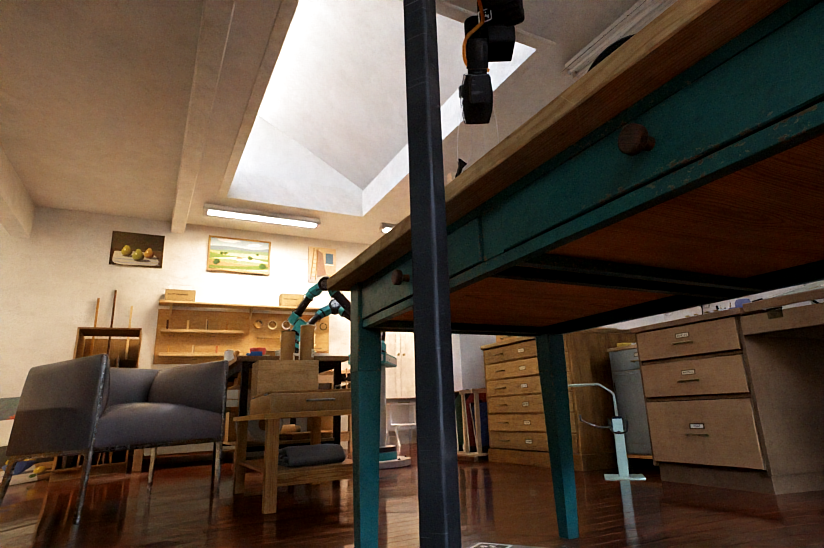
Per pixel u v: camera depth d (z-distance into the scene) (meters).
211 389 3.051
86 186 5.213
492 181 0.838
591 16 3.241
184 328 5.979
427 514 0.605
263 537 1.793
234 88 3.780
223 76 3.645
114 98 3.849
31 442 2.704
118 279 5.805
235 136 4.413
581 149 0.714
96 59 3.455
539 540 1.569
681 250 0.896
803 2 0.486
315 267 6.866
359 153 5.810
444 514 0.597
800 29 0.480
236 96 3.874
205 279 6.222
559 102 0.667
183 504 2.649
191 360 5.936
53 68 3.550
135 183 5.187
